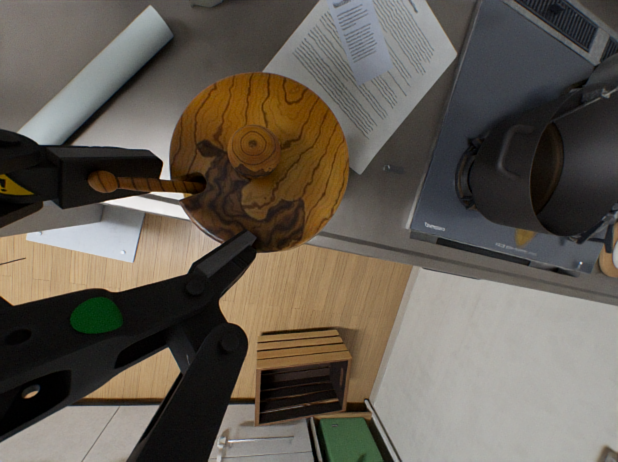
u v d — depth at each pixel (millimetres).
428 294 1291
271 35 279
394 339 1477
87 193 77
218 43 269
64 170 66
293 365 1040
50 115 225
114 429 1021
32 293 992
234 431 1138
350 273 1350
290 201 107
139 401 1212
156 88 264
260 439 1096
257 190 106
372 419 1540
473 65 339
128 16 245
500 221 325
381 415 1463
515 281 471
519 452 774
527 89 371
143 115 266
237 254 86
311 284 1304
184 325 55
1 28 224
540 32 354
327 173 107
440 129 350
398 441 1287
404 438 1250
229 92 104
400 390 1349
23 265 962
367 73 315
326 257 1290
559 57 372
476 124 362
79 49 241
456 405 1012
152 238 1057
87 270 1022
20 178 60
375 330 1488
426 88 340
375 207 364
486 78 349
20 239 941
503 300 915
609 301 568
